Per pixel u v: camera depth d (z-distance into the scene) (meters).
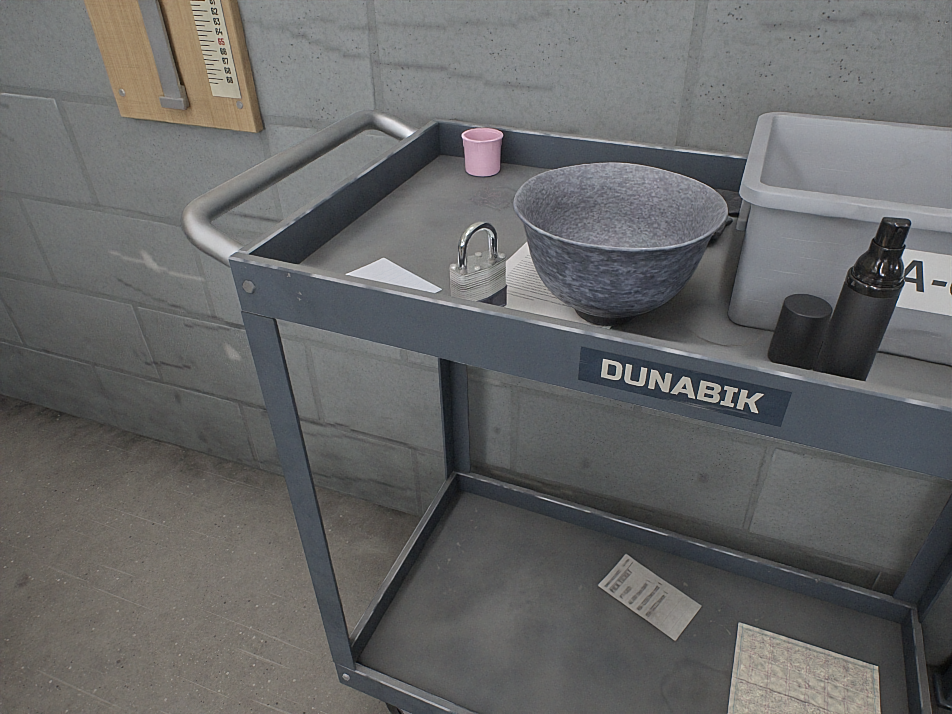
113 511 1.457
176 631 1.226
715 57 0.752
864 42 0.697
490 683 0.960
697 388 0.461
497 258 0.551
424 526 1.136
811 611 1.044
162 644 1.206
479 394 1.170
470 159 0.812
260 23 0.924
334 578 0.813
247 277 0.575
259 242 0.592
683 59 0.765
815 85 0.733
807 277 0.506
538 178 0.557
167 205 1.182
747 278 0.525
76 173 1.218
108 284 1.364
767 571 1.071
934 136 0.576
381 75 0.905
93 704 1.121
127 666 1.173
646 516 1.191
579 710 0.927
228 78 0.966
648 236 0.580
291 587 1.297
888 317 0.413
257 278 0.571
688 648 0.998
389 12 0.853
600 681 0.960
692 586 1.083
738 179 0.758
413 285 0.611
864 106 0.728
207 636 1.217
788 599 1.061
